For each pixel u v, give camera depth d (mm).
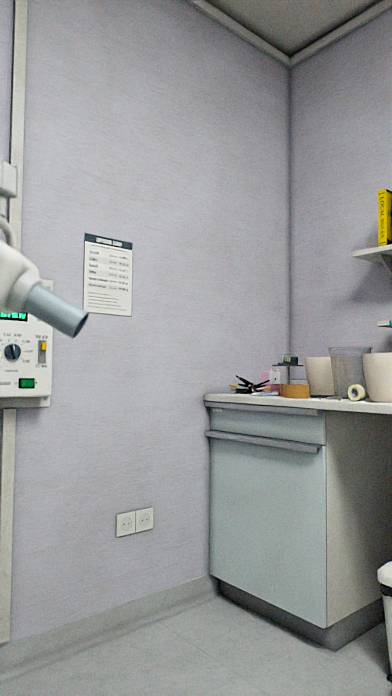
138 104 1974
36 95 1694
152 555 1945
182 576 2039
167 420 2016
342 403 1611
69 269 1753
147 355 1961
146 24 2014
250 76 2420
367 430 1901
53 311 1007
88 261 1800
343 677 1573
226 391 2240
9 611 1557
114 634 1810
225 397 2038
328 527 1714
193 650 1719
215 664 1637
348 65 2345
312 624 1790
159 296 2010
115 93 1904
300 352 2494
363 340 2225
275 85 2544
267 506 1892
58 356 1715
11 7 1647
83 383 1774
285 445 1796
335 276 2353
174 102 2097
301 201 2528
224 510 2073
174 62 2104
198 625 1890
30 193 1669
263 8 2286
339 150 2364
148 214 1988
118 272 1883
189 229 2128
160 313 2011
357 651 1721
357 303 2256
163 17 2073
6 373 1494
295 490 1793
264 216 2453
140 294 1949
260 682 1543
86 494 1767
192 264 2132
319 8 2283
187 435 2082
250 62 2423
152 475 1958
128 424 1892
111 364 1852
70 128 1774
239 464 2016
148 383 1960
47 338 1583
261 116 2464
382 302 2161
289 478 1816
